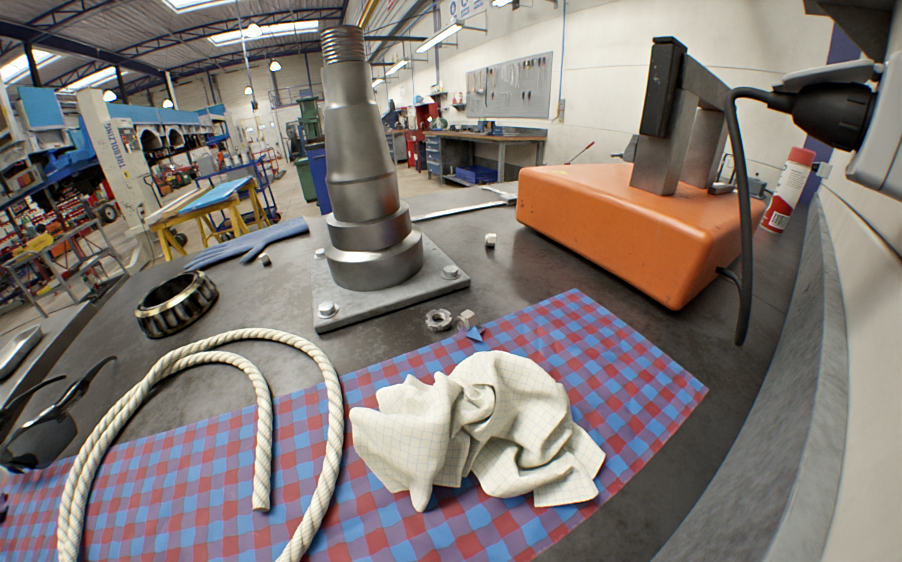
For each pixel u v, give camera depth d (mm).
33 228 3026
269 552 99
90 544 65
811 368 88
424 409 128
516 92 2977
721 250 221
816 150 802
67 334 253
